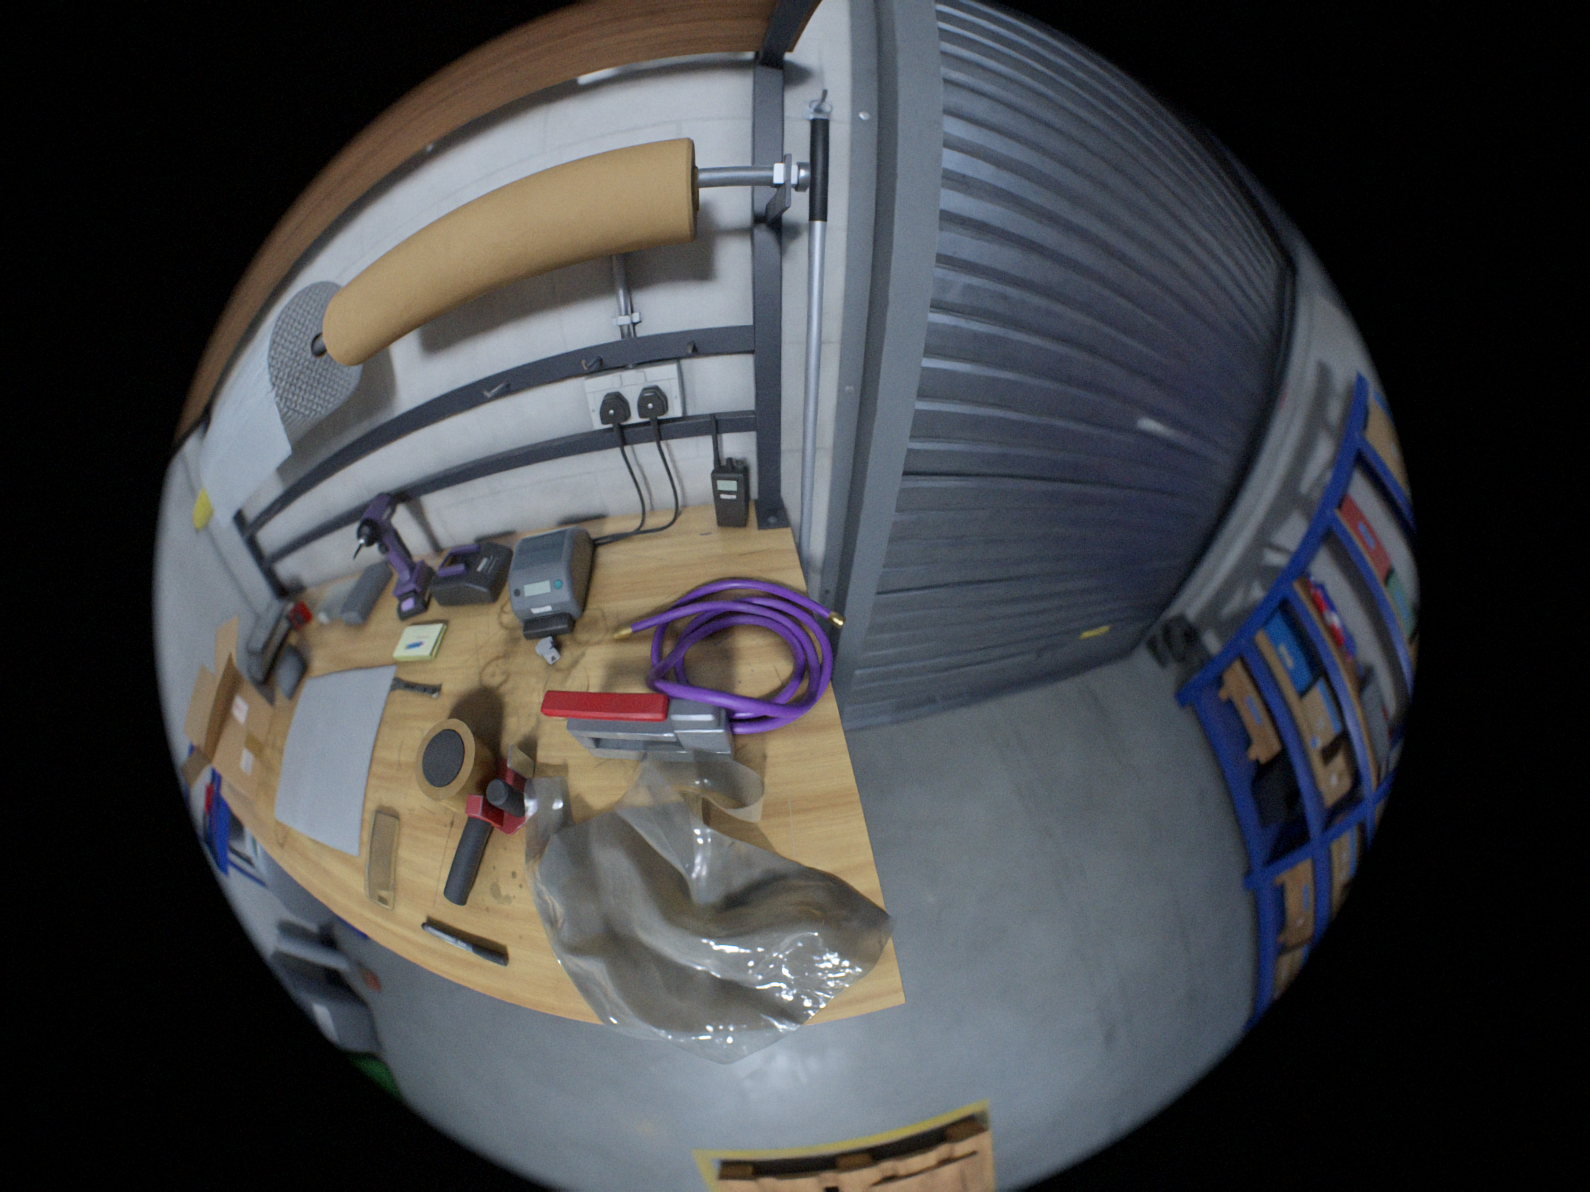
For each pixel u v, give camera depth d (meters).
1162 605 1.332
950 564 0.905
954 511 0.785
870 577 0.840
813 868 0.332
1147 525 0.906
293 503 0.410
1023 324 0.500
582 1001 0.208
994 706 1.421
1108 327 0.482
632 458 0.648
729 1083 0.505
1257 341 0.361
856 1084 0.499
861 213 0.383
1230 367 0.469
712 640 0.525
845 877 0.325
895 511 0.768
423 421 0.436
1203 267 0.284
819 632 0.520
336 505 0.489
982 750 1.296
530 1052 0.436
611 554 0.646
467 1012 0.460
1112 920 0.743
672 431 0.586
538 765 0.388
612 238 0.236
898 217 0.338
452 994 0.490
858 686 1.222
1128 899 0.779
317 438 0.360
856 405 0.635
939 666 1.226
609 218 0.211
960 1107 0.349
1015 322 0.499
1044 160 0.243
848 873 0.328
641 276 0.423
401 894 0.223
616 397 0.502
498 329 0.413
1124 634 1.421
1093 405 0.611
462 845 0.271
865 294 0.488
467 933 0.225
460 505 0.619
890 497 0.693
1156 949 0.570
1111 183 0.229
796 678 0.471
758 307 0.458
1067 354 0.529
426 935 0.200
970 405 0.616
